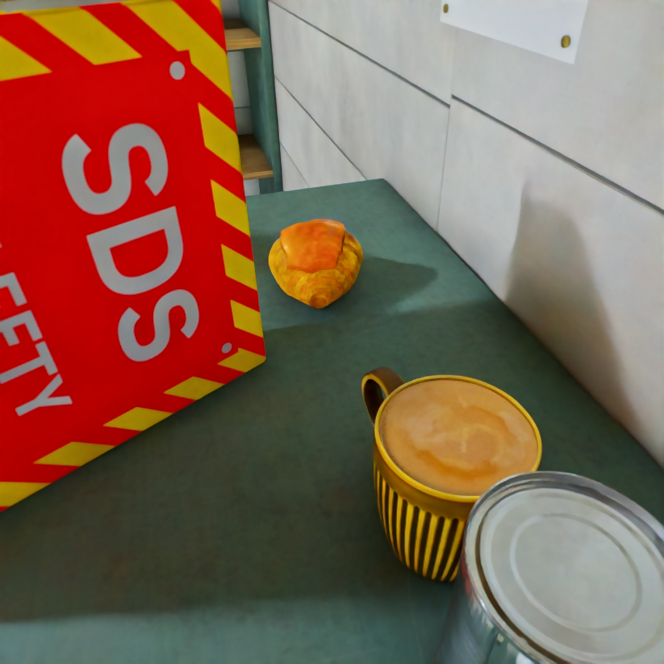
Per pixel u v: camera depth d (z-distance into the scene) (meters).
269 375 0.427
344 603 0.284
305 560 0.303
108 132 0.273
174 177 0.309
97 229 0.292
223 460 0.361
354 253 0.493
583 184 0.376
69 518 0.328
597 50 0.340
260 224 0.640
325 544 0.311
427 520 0.245
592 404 0.396
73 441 0.343
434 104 0.568
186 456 0.364
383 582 0.293
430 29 0.546
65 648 0.269
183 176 0.313
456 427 0.266
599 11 0.333
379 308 0.498
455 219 0.572
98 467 0.358
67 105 0.255
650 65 0.305
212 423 0.388
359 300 0.509
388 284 0.530
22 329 0.288
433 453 0.253
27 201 0.262
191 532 0.319
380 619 0.277
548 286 0.437
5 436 0.309
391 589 0.289
